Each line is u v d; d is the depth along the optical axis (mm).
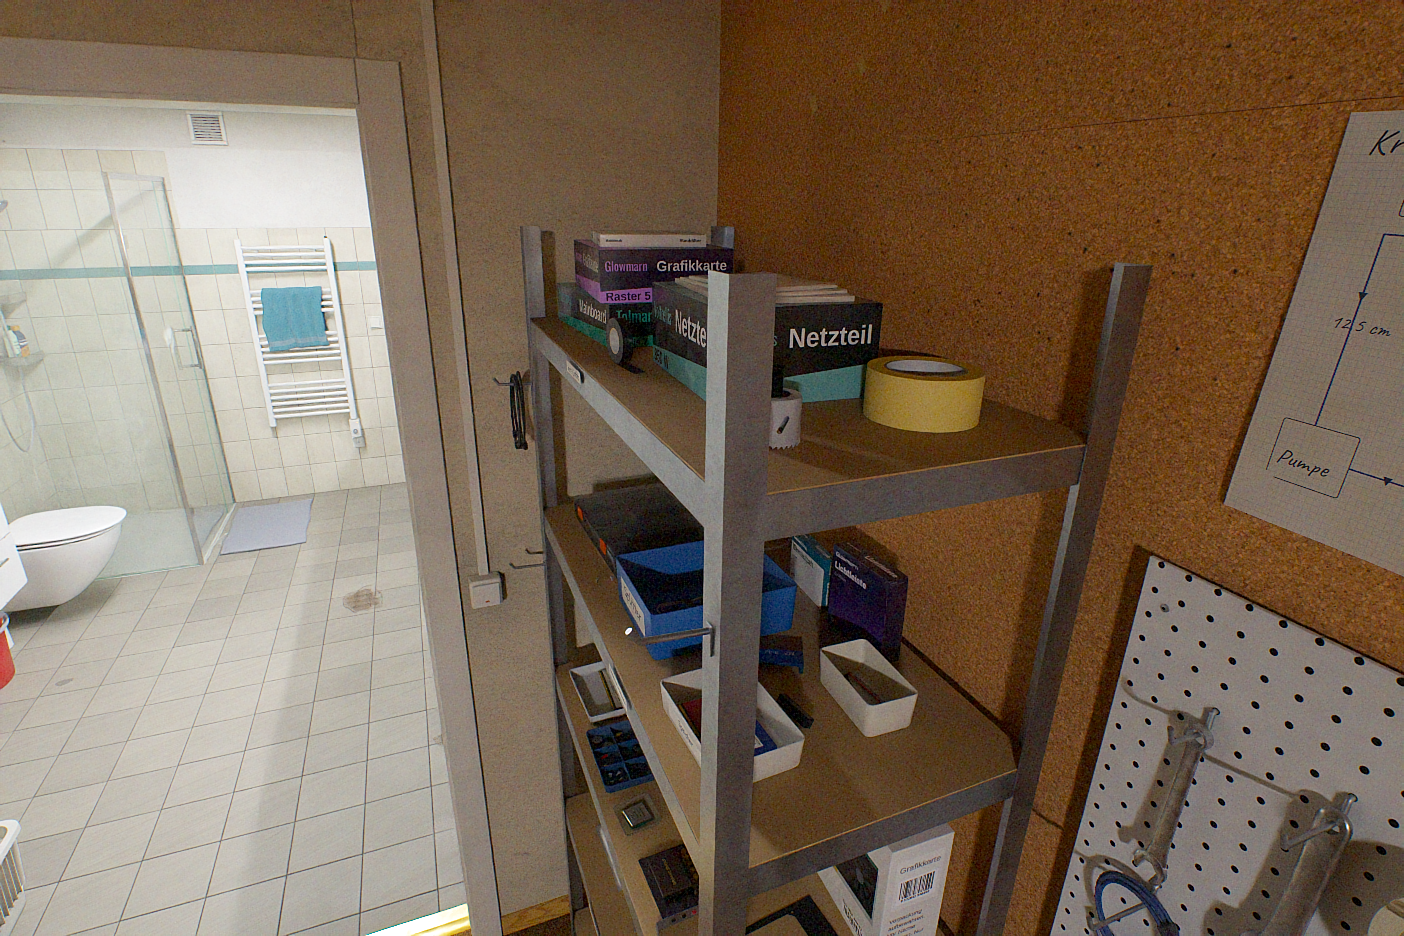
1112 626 705
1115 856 704
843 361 767
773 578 1069
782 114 1181
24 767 2371
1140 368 646
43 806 2220
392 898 1958
